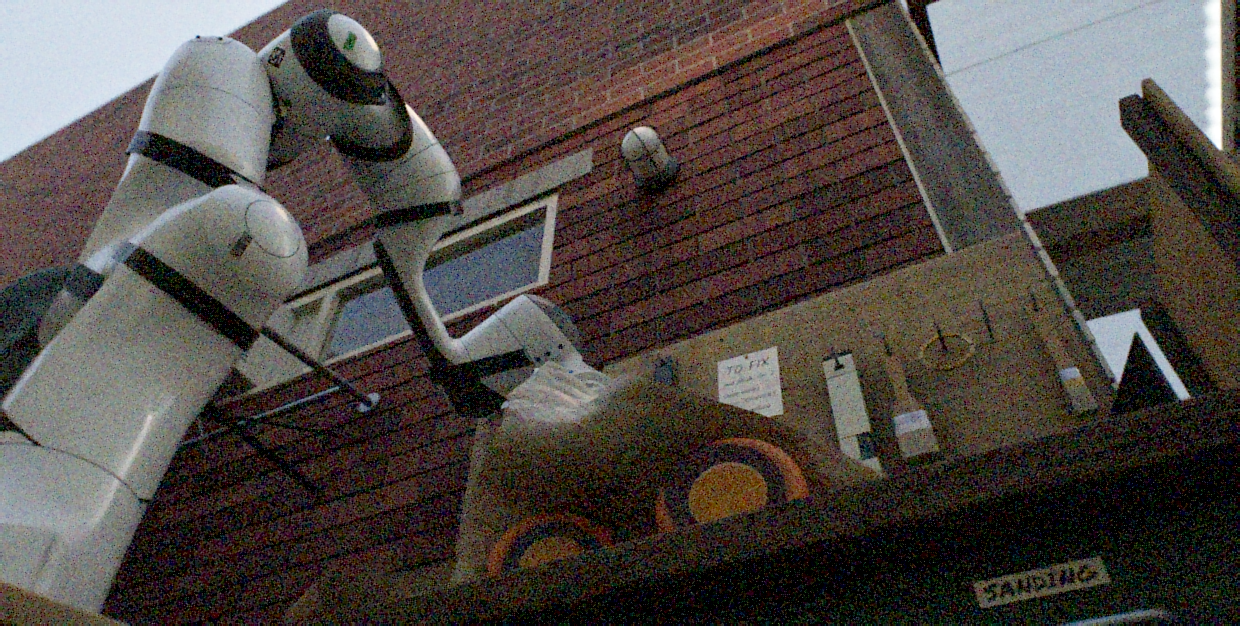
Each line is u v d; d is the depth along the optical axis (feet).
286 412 6.516
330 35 2.739
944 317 4.392
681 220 6.365
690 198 6.468
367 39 2.850
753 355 4.827
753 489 2.091
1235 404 1.473
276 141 2.925
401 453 5.983
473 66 10.534
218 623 5.608
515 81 9.560
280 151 2.978
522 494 2.508
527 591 1.903
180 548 6.388
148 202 2.283
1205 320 2.921
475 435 5.471
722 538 1.767
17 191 18.613
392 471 5.866
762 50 7.476
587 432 2.379
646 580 1.781
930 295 4.536
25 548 1.469
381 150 3.050
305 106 2.820
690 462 2.209
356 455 6.214
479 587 1.975
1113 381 3.885
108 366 1.795
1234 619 1.368
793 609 1.726
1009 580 1.568
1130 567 1.491
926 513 1.599
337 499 5.960
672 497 2.147
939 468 1.650
